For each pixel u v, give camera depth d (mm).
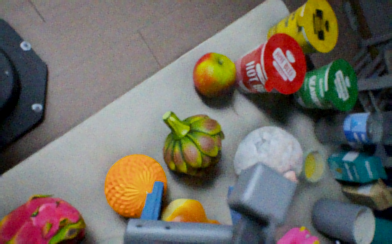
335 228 548
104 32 1094
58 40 1008
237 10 1451
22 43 909
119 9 1129
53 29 1001
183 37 1277
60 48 1010
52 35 999
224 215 484
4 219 283
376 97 1666
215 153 366
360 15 1986
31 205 289
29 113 910
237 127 508
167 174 432
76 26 1042
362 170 578
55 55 1000
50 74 989
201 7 1336
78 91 1034
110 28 1107
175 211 405
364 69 1954
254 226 131
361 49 2045
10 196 328
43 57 980
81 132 371
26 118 905
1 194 324
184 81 456
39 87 929
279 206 122
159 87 433
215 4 1379
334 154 639
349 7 1945
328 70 486
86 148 373
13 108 889
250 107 526
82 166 370
